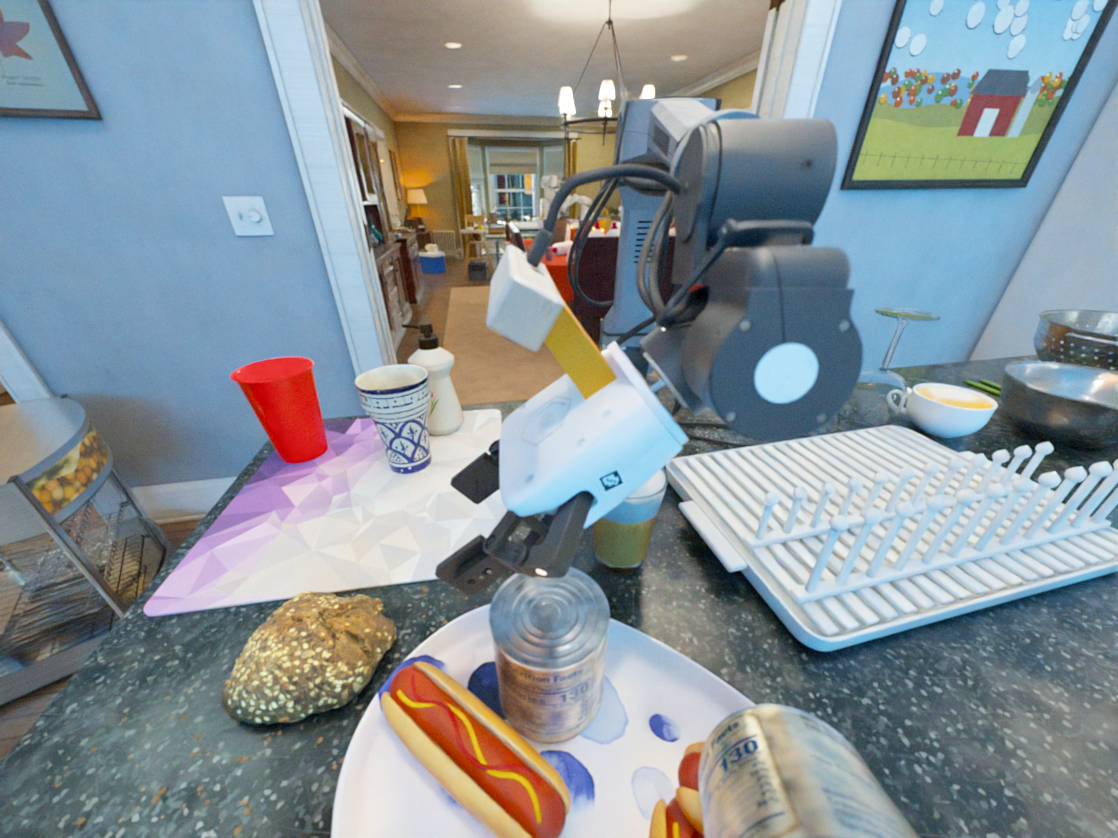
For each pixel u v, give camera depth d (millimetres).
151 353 1509
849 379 160
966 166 1759
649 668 328
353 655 318
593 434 211
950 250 1950
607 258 3271
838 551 404
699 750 239
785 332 155
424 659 329
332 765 280
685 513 459
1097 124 1776
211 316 1488
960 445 633
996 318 2174
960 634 362
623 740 285
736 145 179
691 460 543
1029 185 1866
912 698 316
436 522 483
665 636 360
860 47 1475
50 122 1179
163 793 268
